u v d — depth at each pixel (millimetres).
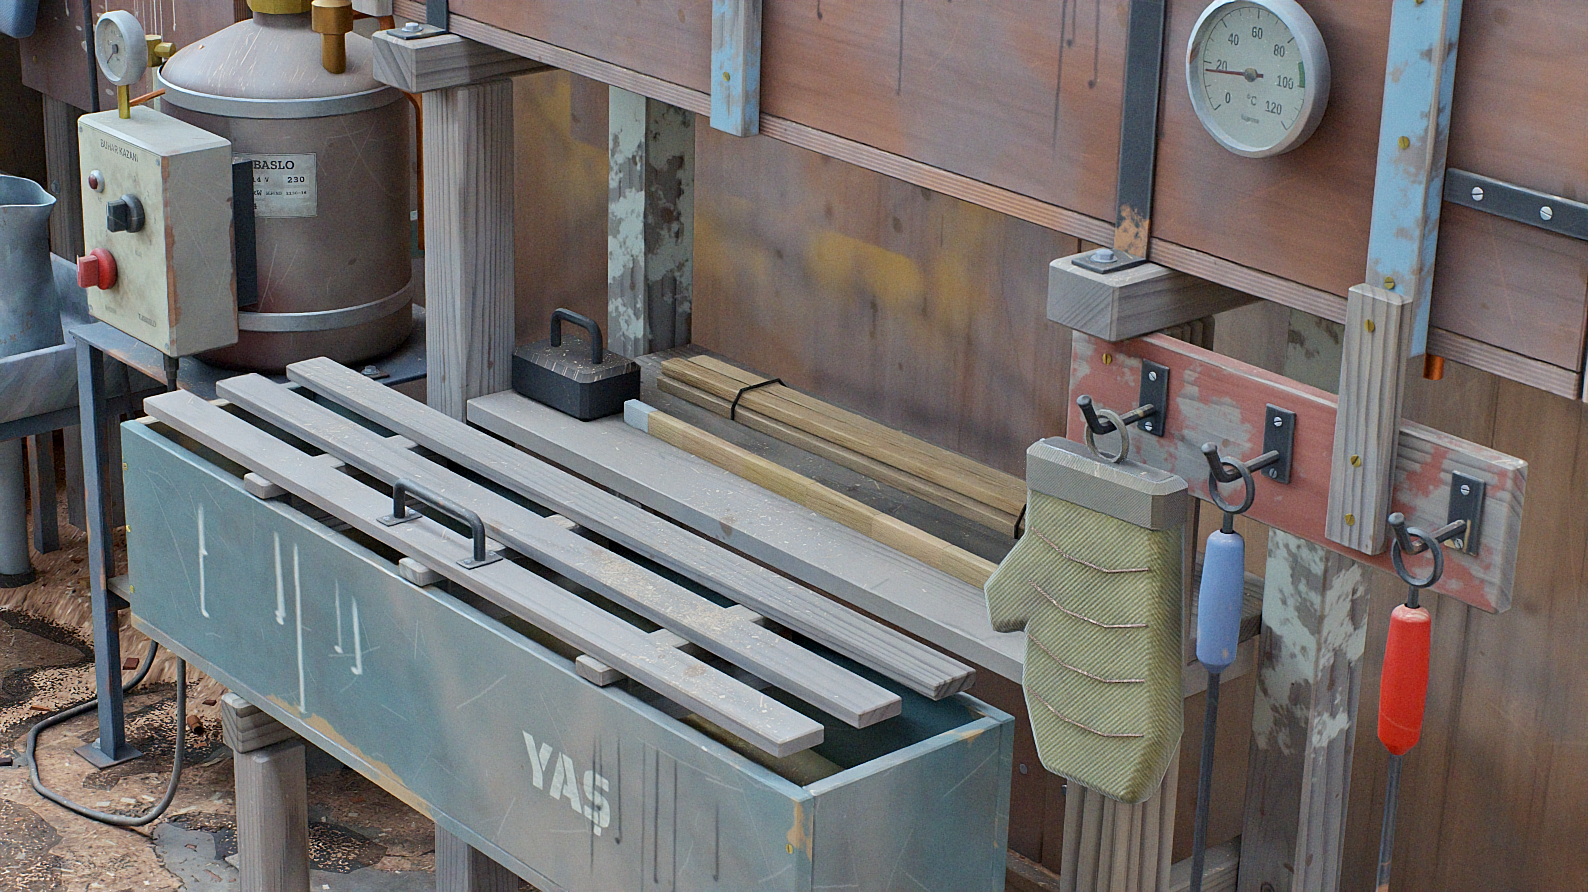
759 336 3296
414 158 3735
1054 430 2977
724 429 2678
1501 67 1797
